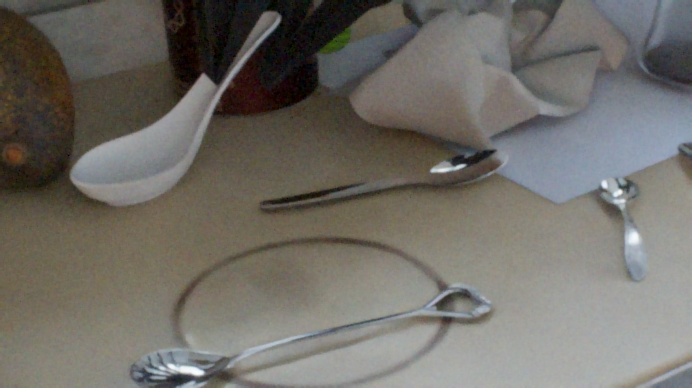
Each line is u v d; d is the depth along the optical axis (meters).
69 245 0.496
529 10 0.636
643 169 0.530
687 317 0.428
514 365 0.409
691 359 0.409
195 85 0.552
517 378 0.402
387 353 0.419
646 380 0.401
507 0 0.590
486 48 0.562
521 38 0.611
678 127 0.564
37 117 0.518
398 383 0.403
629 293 0.444
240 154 0.563
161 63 0.670
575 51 0.631
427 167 0.542
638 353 0.411
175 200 0.526
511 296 0.446
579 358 0.410
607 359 0.409
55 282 0.471
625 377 0.400
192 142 0.531
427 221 0.499
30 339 0.437
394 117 0.554
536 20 0.639
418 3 0.609
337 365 0.414
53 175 0.530
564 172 0.530
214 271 0.472
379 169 0.543
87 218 0.516
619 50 0.626
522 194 0.515
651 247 0.472
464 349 0.418
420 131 0.562
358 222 0.501
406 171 0.540
